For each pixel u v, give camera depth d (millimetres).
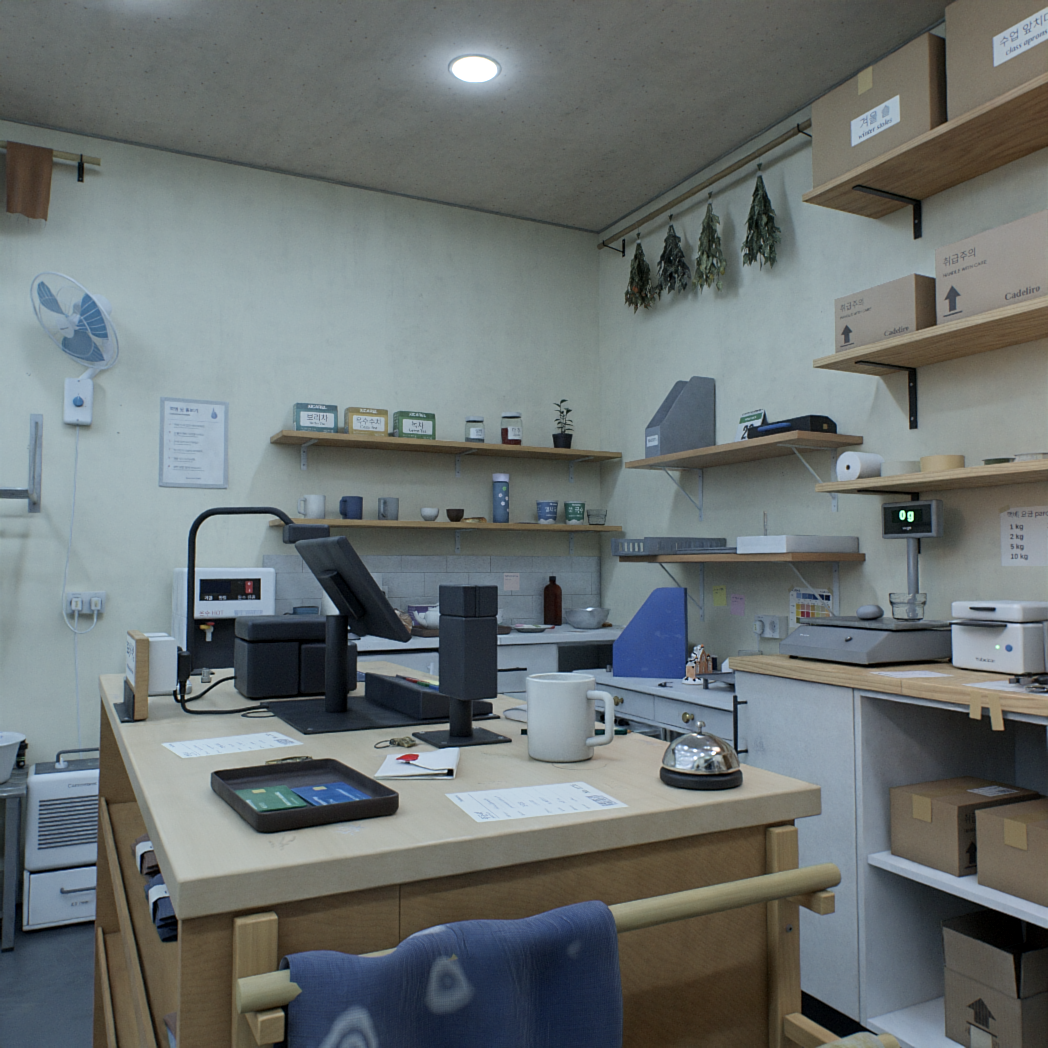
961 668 2164
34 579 3136
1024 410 2349
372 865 720
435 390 3838
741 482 3316
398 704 1391
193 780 959
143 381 3323
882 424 2753
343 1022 635
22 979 2499
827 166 2581
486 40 2697
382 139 3321
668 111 3117
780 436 2757
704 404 3428
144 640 1327
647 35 2672
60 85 2948
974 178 2494
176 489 3357
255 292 3520
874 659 2187
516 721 1324
